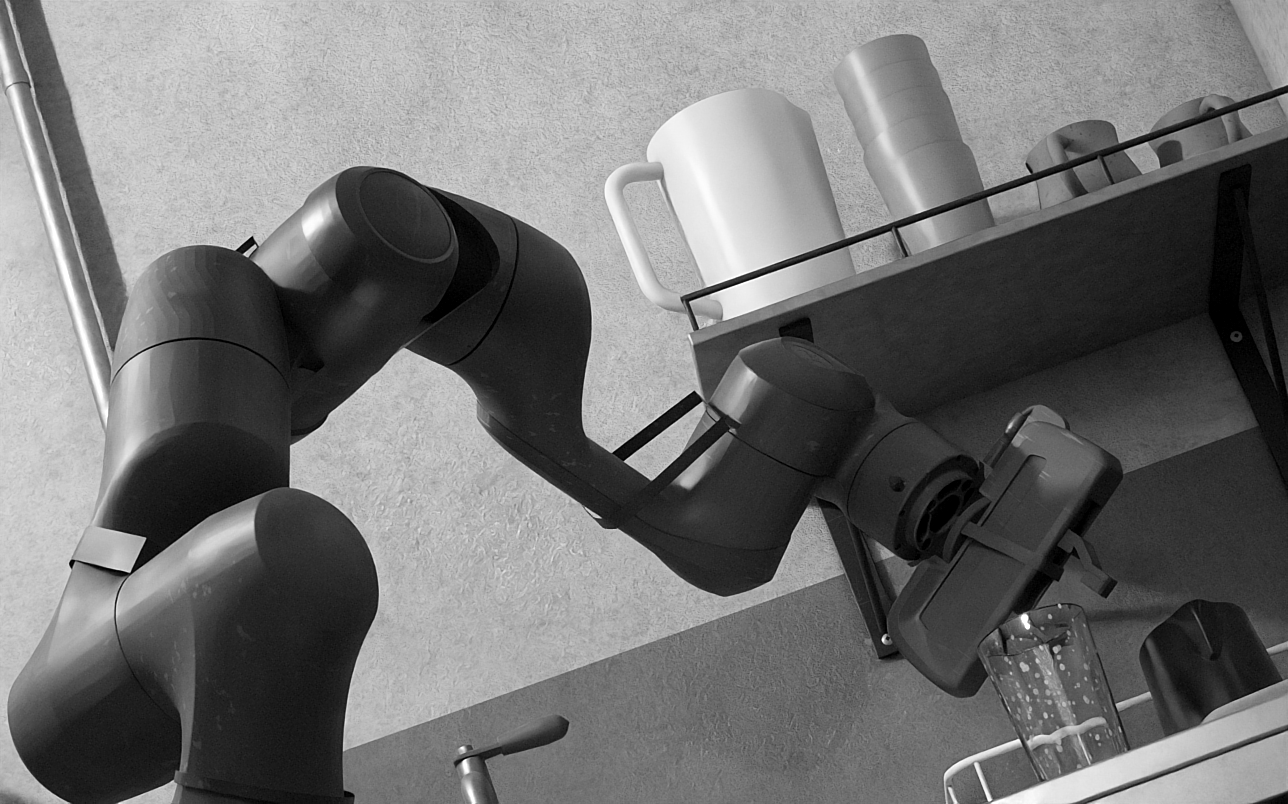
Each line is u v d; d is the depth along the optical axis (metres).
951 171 2.806
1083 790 2.162
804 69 3.093
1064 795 2.162
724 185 2.820
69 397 3.037
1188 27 3.072
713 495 2.487
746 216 2.806
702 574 2.497
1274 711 2.170
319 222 2.200
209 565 1.949
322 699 1.956
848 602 2.890
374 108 3.121
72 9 3.195
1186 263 2.858
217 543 1.953
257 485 2.081
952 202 2.727
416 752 2.876
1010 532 2.484
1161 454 2.915
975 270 2.742
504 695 2.888
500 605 2.920
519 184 3.075
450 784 2.862
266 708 1.936
